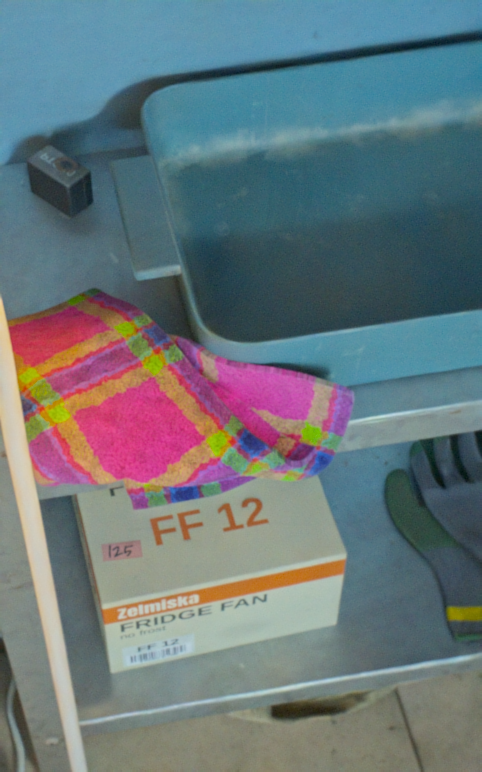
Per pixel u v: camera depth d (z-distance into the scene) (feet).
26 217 2.617
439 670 3.176
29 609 2.549
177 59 2.605
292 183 2.626
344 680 3.131
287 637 3.201
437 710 3.582
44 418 2.113
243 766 3.506
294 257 2.480
